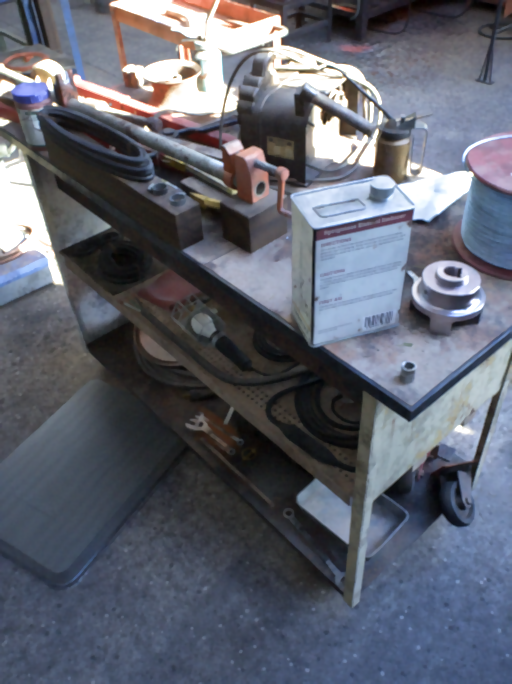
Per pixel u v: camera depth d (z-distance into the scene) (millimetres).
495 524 1951
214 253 1339
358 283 1054
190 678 1669
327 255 996
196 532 1973
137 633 1758
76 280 2229
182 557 1915
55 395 2418
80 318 2317
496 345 1118
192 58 1902
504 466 2101
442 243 1330
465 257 1277
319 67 1485
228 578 1861
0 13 5933
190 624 1770
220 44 2766
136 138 1500
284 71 1560
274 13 5621
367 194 1021
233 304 1499
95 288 2003
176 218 1296
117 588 1854
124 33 5403
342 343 1125
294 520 1812
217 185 1444
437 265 1147
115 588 1854
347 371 1087
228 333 1788
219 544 1940
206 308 1789
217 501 2050
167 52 5036
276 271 1285
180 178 1576
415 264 1282
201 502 2050
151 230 1404
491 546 1900
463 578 1832
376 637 1724
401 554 1892
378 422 1172
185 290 1922
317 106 1400
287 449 1514
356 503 1357
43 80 1994
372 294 1080
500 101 4122
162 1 3301
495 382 1540
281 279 1265
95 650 1731
